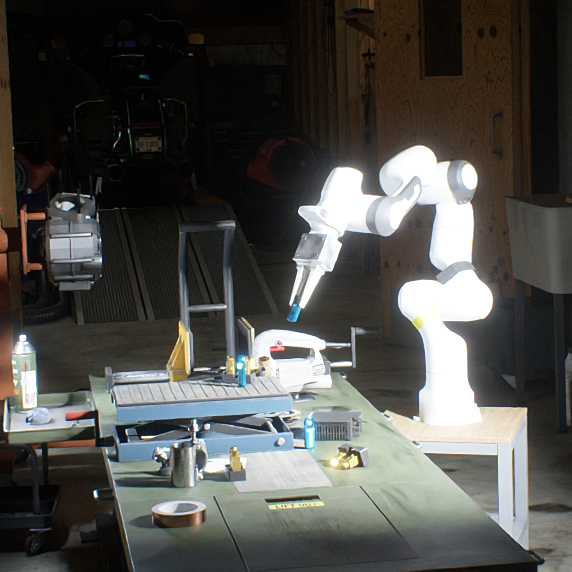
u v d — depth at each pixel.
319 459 3.808
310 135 14.324
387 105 8.325
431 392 4.611
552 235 6.351
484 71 7.759
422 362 8.013
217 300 9.893
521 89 7.670
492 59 7.710
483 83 7.773
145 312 9.812
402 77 8.215
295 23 14.594
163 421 3.872
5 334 5.826
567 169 7.849
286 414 4.168
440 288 4.573
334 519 3.311
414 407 4.843
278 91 14.998
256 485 3.592
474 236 7.927
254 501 3.465
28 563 4.984
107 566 4.654
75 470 6.105
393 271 8.421
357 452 3.716
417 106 8.150
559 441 6.309
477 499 5.529
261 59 15.031
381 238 8.468
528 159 7.683
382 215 4.271
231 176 15.082
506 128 7.684
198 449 3.637
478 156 7.849
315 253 4.210
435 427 4.575
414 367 7.891
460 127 7.925
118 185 13.818
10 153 8.078
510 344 7.223
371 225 4.288
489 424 4.591
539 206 6.395
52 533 5.294
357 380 7.620
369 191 11.935
